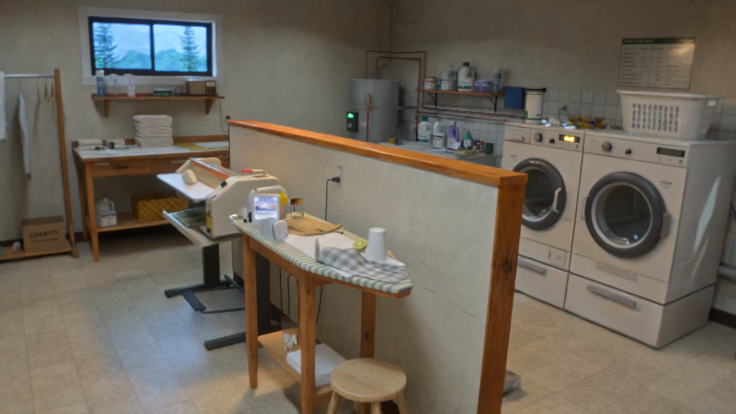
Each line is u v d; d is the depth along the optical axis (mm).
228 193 2953
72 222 4756
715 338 3425
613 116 4163
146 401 2616
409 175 2244
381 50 6497
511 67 4945
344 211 2702
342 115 6393
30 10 4453
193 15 5206
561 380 2917
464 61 5430
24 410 2483
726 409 2638
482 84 5099
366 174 2505
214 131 5590
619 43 4045
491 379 2038
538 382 2895
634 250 3250
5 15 4358
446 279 2123
